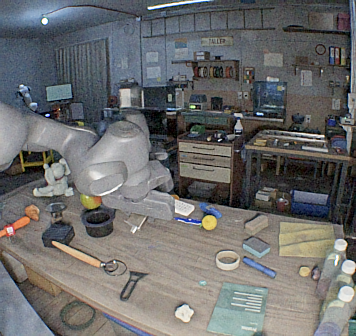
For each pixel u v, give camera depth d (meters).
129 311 0.733
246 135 4.479
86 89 5.674
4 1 2.095
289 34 3.654
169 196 0.671
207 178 2.603
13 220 1.232
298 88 3.858
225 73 4.094
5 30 4.047
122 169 0.552
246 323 0.666
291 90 3.918
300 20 3.503
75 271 0.900
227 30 4.025
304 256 0.938
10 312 0.747
